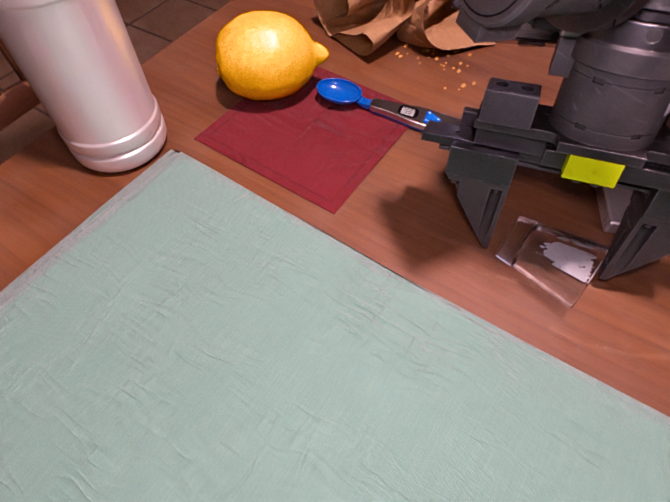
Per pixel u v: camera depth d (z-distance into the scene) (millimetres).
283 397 264
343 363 276
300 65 382
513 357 279
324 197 358
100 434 251
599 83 223
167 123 405
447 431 255
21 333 281
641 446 251
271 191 362
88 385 266
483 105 252
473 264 326
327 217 348
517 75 453
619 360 287
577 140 242
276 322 291
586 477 242
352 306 297
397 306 298
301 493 237
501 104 248
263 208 343
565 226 346
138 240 322
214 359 277
